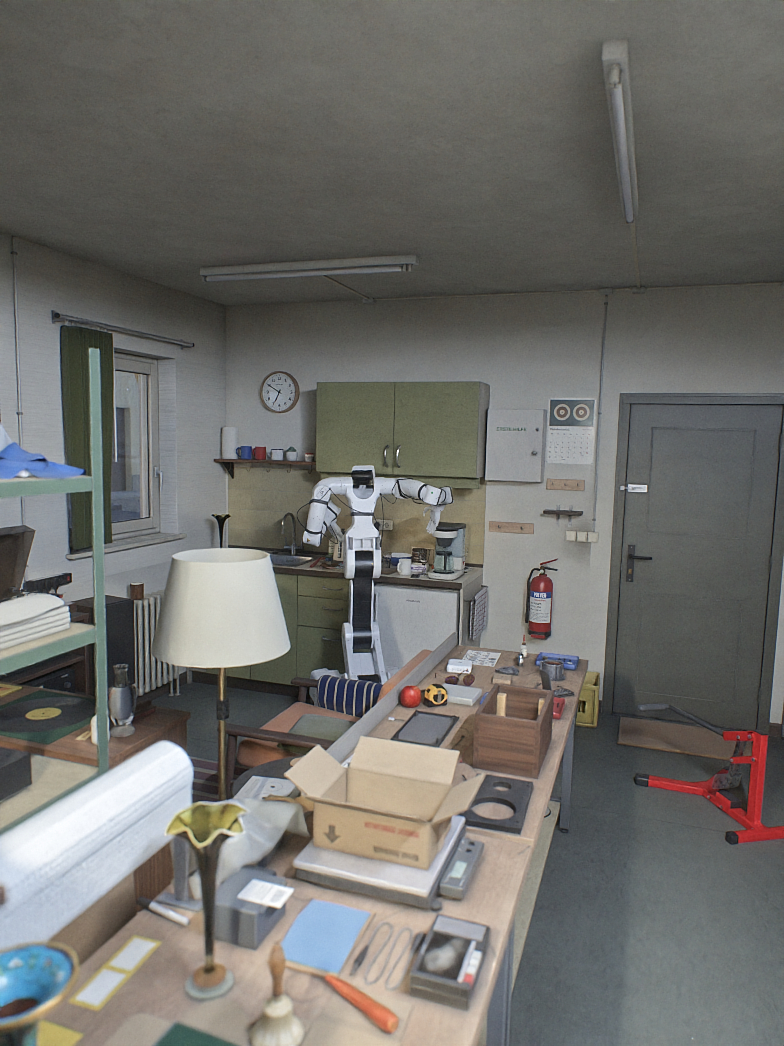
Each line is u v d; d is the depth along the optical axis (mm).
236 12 1689
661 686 4761
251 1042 1167
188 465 5172
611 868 3096
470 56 1858
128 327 4504
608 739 4450
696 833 3392
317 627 4876
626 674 4825
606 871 3073
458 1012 1245
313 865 1573
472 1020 1228
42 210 3237
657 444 4619
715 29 1712
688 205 2966
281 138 2395
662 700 4768
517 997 2364
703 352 4479
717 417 4492
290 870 1641
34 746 2075
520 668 3149
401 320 5067
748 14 1650
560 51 1824
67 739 2127
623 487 4676
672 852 3229
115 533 4673
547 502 4873
